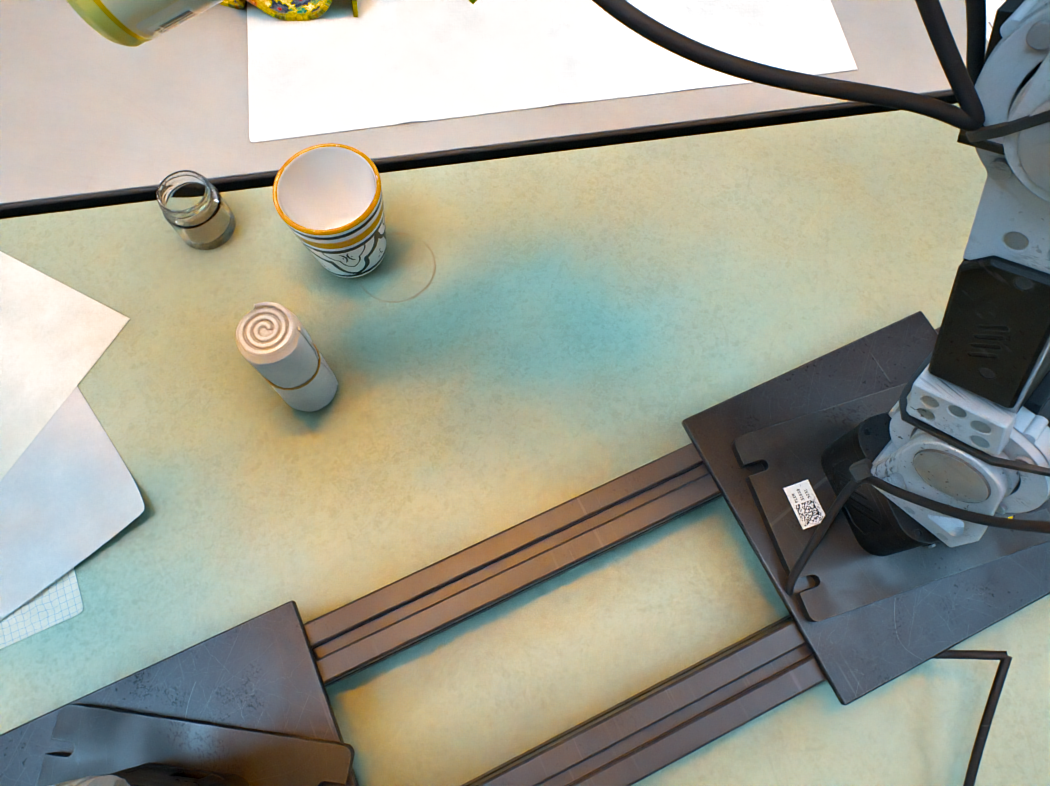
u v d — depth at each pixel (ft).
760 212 2.026
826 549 1.524
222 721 1.433
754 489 1.568
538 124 2.129
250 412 1.818
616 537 1.580
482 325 1.903
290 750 1.389
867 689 1.457
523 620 1.647
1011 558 1.547
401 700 1.589
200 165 2.076
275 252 1.977
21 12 2.274
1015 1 0.721
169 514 1.729
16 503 1.731
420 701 1.588
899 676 1.609
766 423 1.651
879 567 1.511
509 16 2.269
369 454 1.781
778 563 1.542
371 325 1.902
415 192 2.046
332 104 2.149
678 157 2.090
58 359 1.862
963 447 1.105
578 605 1.659
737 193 2.048
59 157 2.084
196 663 1.470
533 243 1.989
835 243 1.992
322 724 1.432
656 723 1.473
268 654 1.477
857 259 1.975
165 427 1.804
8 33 2.244
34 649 1.623
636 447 1.789
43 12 2.274
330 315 1.912
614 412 1.821
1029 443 1.065
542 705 1.586
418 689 1.597
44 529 1.712
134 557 1.694
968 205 2.036
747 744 1.560
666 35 0.677
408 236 1.996
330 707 1.448
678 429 1.806
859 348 1.716
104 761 1.382
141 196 2.076
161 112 2.140
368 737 1.563
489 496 1.746
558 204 2.033
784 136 2.116
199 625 1.642
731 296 1.935
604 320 1.909
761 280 1.952
